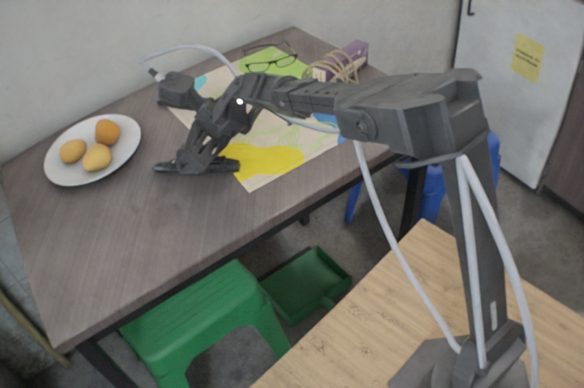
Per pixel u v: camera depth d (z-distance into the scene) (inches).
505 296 16.42
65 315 22.78
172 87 24.93
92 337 24.68
